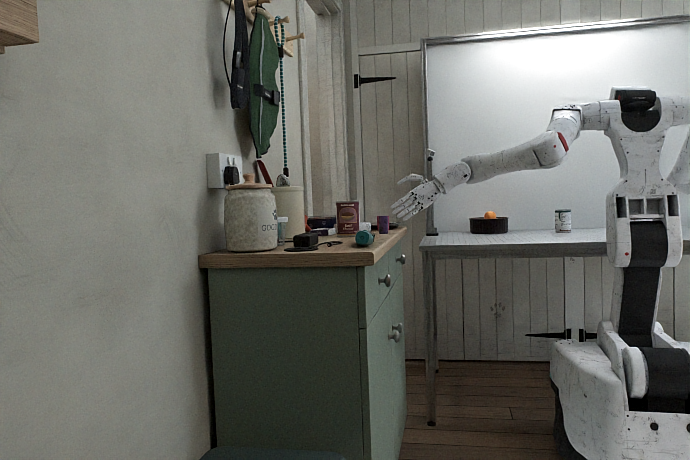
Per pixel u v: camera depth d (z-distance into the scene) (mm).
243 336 1291
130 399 1010
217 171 1350
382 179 3185
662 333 1959
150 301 1086
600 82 2787
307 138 2266
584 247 2142
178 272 1200
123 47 1019
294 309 1263
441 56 2922
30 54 790
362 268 1229
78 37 895
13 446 741
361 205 3214
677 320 2936
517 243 2195
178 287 1198
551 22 2960
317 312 1254
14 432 743
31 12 708
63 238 847
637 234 1807
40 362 793
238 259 1274
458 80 2914
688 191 2010
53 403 816
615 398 1674
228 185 1398
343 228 1681
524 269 3067
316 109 3228
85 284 895
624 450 1628
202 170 1331
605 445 1668
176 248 1194
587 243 2138
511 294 3089
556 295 3044
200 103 1330
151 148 1105
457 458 2021
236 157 1456
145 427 1056
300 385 1272
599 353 1971
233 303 1291
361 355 1242
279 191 1690
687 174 1959
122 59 1015
